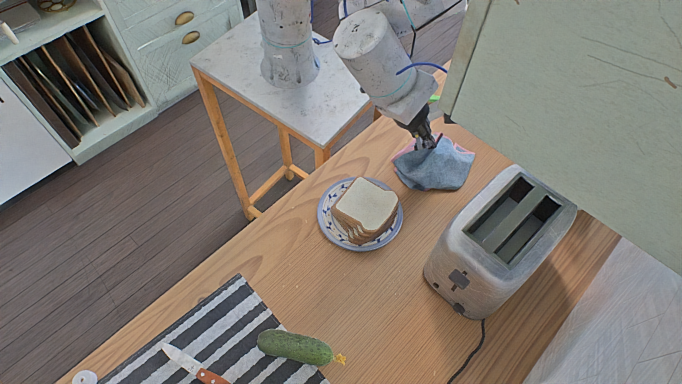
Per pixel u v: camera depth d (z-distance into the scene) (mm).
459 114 455
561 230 760
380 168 1049
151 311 859
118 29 1782
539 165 419
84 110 2073
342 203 925
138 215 1981
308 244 941
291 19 972
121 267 1850
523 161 431
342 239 932
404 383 801
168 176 2094
